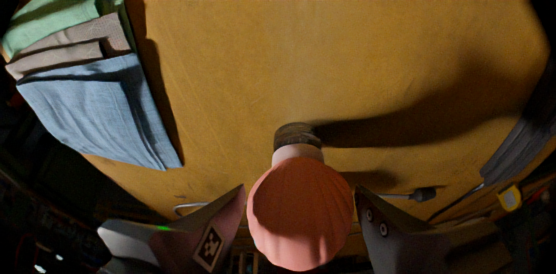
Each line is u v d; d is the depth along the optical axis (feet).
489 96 0.358
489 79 0.317
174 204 1.032
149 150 0.539
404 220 0.232
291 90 0.415
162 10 0.269
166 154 0.586
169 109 0.461
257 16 0.291
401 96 0.406
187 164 0.668
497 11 0.184
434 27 0.264
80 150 0.577
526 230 5.497
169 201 1.000
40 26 0.178
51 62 0.253
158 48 0.328
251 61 0.362
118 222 0.174
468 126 0.461
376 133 0.512
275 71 0.379
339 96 0.422
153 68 0.364
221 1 0.268
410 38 0.294
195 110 0.465
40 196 2.441
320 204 0.341
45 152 3.415
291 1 0.269
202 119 0.489
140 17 0.272
